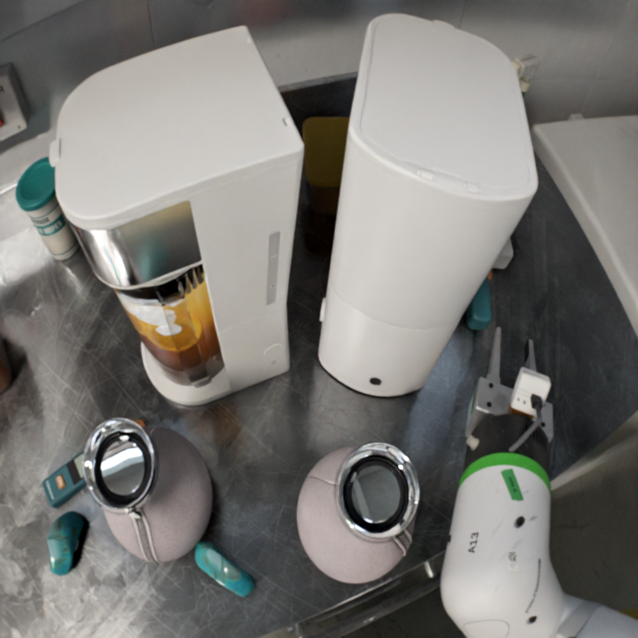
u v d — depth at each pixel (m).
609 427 0.653
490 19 0.800
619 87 1.119
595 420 0.657
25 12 0.458
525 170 0.347
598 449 0.949
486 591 0.309
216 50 0.388
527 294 0.749
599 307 0.753
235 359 0.564
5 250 0.710
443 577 0.353
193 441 0.606
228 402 0.634
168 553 0.480
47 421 0.592
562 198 0.862
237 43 0.395
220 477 0.589
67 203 0.303
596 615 0.319
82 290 0.688
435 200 0.339
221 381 0.631
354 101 0.362
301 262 0.739
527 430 0.398
